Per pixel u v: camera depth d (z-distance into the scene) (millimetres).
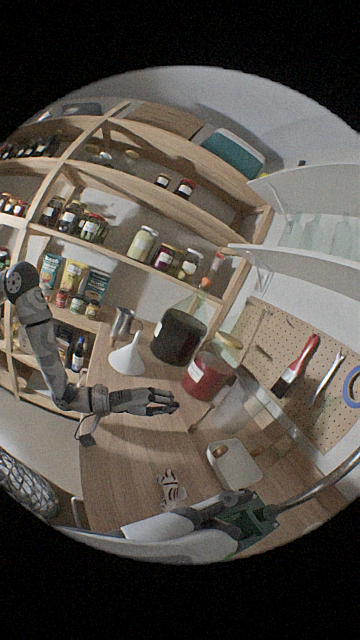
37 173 410
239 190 751
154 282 1056
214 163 586
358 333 290
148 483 175
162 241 974
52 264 713
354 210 275
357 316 305
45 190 373
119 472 175
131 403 249
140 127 379
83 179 555
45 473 325
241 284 834
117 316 597
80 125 272
